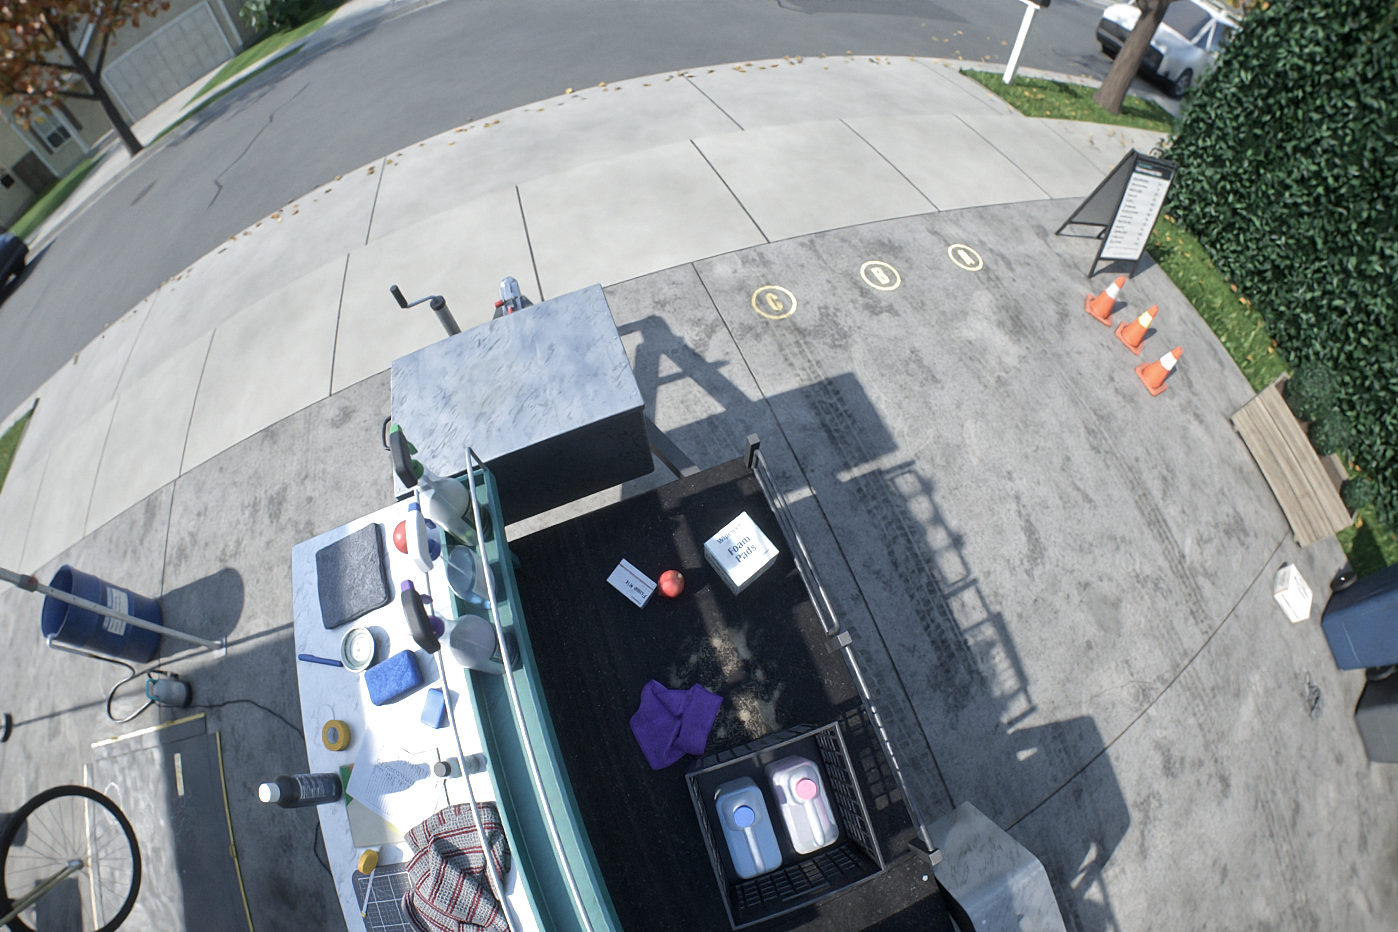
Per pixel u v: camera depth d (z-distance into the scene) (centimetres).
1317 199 171.9
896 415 215.8
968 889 87.5
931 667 168.2
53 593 84.2
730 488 144.2
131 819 122.4
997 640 171.0
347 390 229.5
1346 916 80.4
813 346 233.1
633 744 114.3
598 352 124.0
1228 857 114.4
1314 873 96.7
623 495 200.7
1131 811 134.3
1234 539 182.1
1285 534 181.2
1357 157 130.1
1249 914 98.8
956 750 154.2
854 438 210.7
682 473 149.8
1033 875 82.7
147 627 126.3
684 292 249.8
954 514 194.5
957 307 246.6
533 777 75.2
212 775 140.7
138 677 155.9
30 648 151.6
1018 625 173.0
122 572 181.1
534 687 78.5
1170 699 152.2
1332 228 170.5
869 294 249.3
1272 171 203.6
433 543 69.6
